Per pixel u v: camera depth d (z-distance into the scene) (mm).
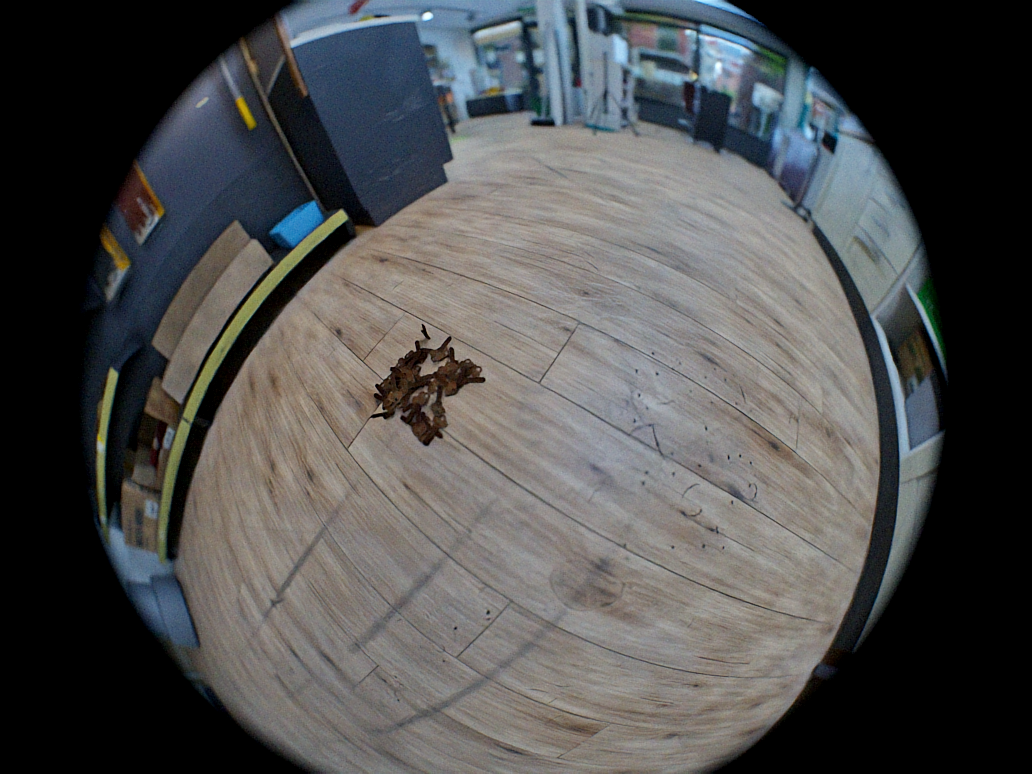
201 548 249
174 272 243
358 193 588
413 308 480
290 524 303
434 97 502
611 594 224
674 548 235
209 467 384
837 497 156
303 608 224
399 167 638
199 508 317
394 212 752
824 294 366
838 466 182
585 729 101
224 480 357
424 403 373
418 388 392
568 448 320
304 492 331
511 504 298
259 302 498
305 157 483
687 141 1463
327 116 307
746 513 226
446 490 315
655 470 288
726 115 815
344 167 484
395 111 455
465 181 820
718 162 1051
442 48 1539
